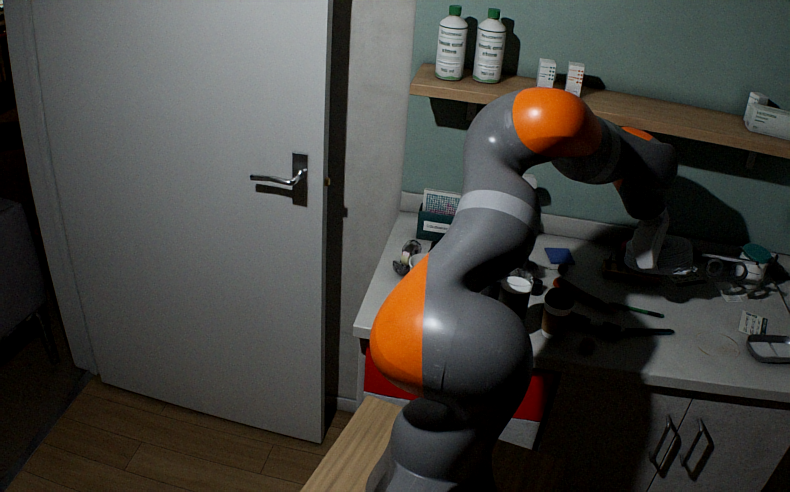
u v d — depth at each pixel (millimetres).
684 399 1386
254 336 2037
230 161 1740
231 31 1553
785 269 1741
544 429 1514
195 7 1542
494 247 981
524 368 910
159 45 1617
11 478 1934
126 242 1981
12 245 2079
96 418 2227
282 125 1650
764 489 1617
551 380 1434
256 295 1950
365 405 1349
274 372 2095
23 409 2214
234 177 1762
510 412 938
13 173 3862
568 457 1545
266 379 2122
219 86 1637
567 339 1439
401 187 1885
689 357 1396
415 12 1625
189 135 1731
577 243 1804
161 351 2190
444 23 1492
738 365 1374
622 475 1543
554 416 1486
